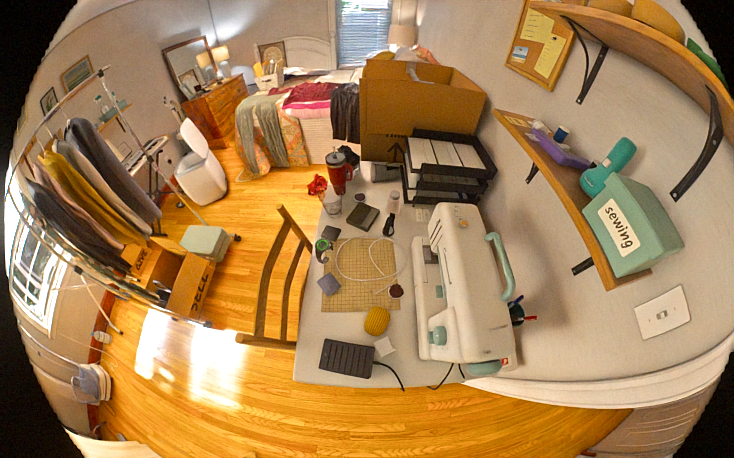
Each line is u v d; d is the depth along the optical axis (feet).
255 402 2.744
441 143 2.663
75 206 0.775
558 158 1.006
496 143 2.391
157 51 3.468
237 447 2.051
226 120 7.423
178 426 1.892
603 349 0.773
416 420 2.797
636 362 0.478
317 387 3.112
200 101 5.775
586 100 0.959
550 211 1.517
